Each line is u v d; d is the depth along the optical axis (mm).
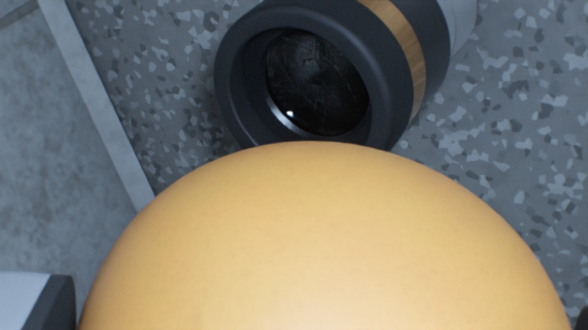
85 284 287
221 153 290
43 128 282
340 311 84
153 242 93
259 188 93
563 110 239
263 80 212
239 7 265
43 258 276
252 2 263
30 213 275
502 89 243
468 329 87
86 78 295
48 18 288
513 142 248
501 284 91
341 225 89
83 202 290
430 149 260
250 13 198
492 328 88
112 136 300
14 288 100
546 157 246
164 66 285
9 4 278
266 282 86
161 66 285
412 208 93
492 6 235
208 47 275
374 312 85
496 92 244
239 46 202
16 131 275
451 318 86
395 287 86
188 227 92
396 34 199
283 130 215
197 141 292
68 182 287
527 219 256
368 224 90
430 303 86
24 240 272
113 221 299
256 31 198
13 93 275
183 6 273
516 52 237
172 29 278
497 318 89
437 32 211
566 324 99
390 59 194
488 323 88
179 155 297
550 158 246
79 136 293
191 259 89
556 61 234
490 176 256
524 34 234
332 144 102
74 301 108
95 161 296
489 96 246
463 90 248
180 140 295
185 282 88
